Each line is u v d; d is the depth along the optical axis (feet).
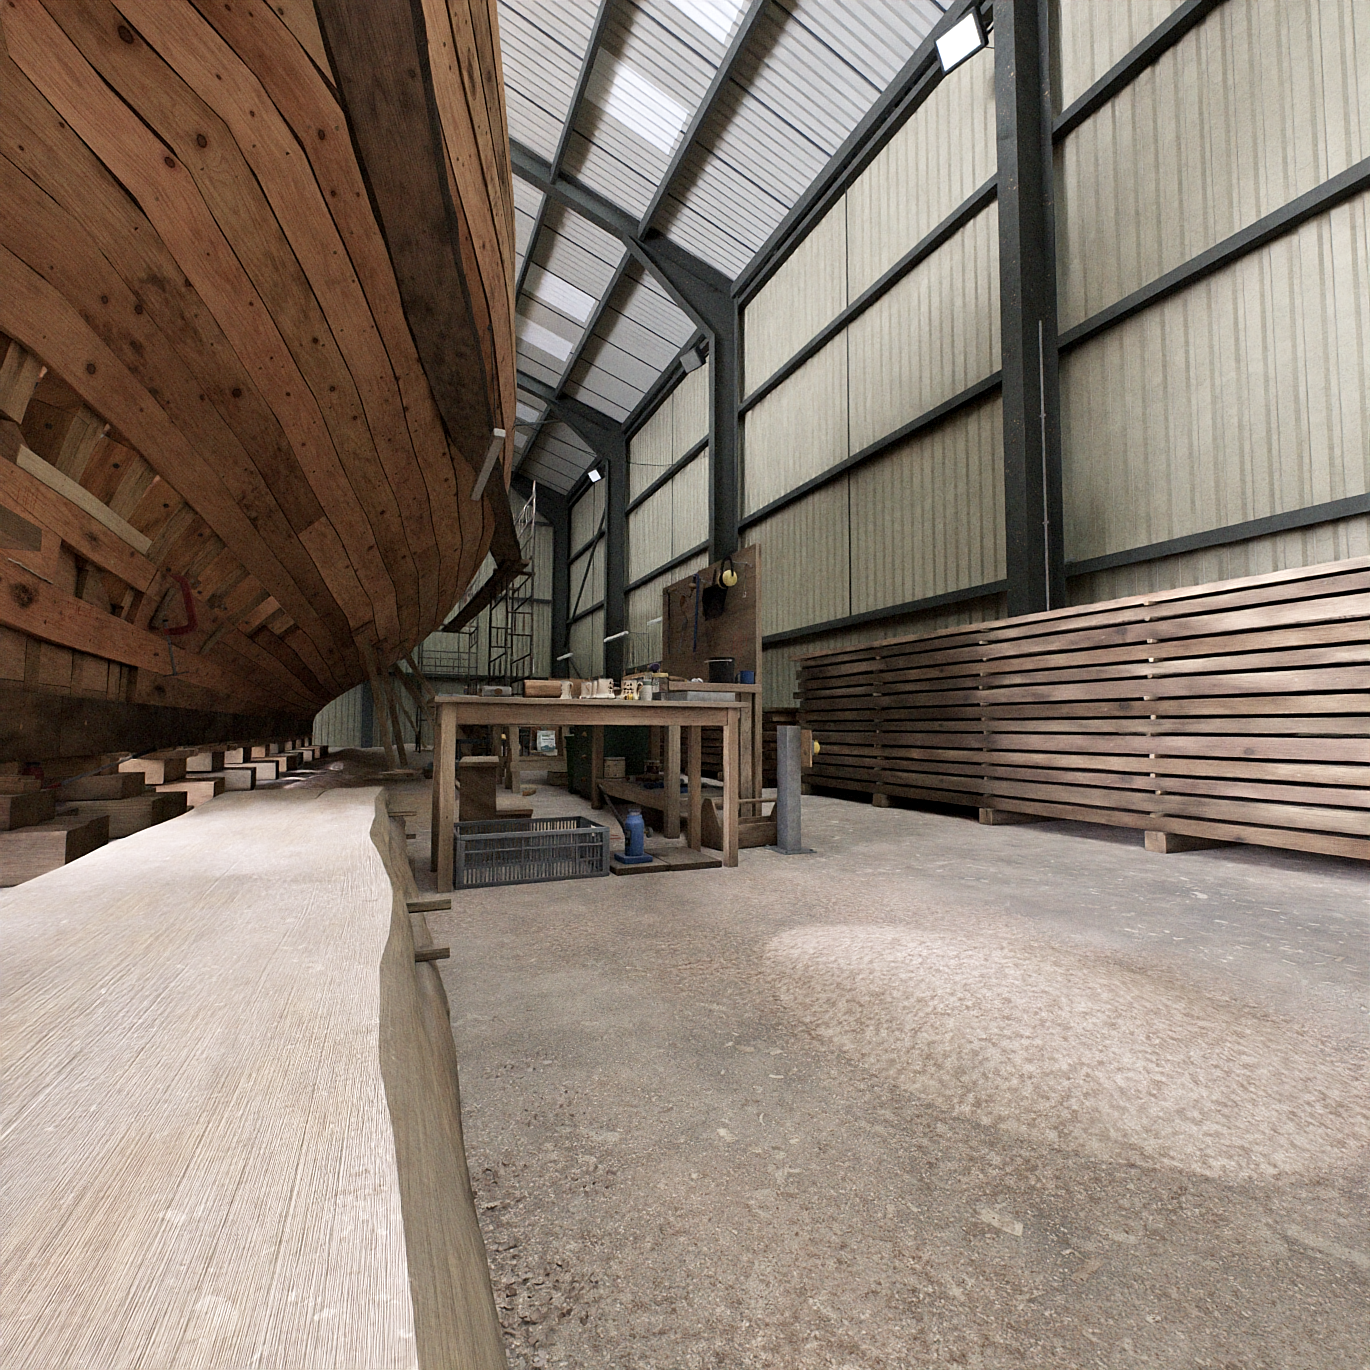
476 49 12.294
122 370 10.692
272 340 12.765
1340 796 9.127
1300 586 9.593
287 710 32.308
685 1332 2.255
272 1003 2.085
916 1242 2.655
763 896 8.101
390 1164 1.321
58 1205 1.204
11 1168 1.304
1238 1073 3.726
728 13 26.065
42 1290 1.023
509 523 26.682
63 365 9.597
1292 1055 4.050
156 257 10.217
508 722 8.660
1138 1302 2.383
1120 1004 4.281
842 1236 2.682
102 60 8.597
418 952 4.178
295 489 16.197
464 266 14.657
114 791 12.268
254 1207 1.201
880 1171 3.081
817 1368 2.128
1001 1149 3.240
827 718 19.764
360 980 2.277
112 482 11.830
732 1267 2.528
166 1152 1.355
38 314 8.943
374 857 4.419
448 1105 2.665
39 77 8.186
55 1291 1.021
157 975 2.315
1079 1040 3.928
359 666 31.080
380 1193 1.239
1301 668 10.088
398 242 11.232
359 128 9.160
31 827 8.941
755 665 13.250
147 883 3.663
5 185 8.196
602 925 6.889
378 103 8.806
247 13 9.370
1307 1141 3.273
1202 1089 3.559
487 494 23.182
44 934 2.763
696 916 7.239
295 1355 0.919
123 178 9.267
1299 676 9.574
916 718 16.463
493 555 32.459
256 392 13.344
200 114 9.520
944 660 15.665
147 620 13.988
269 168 10.537
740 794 12.919
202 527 15.089
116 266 9.795
